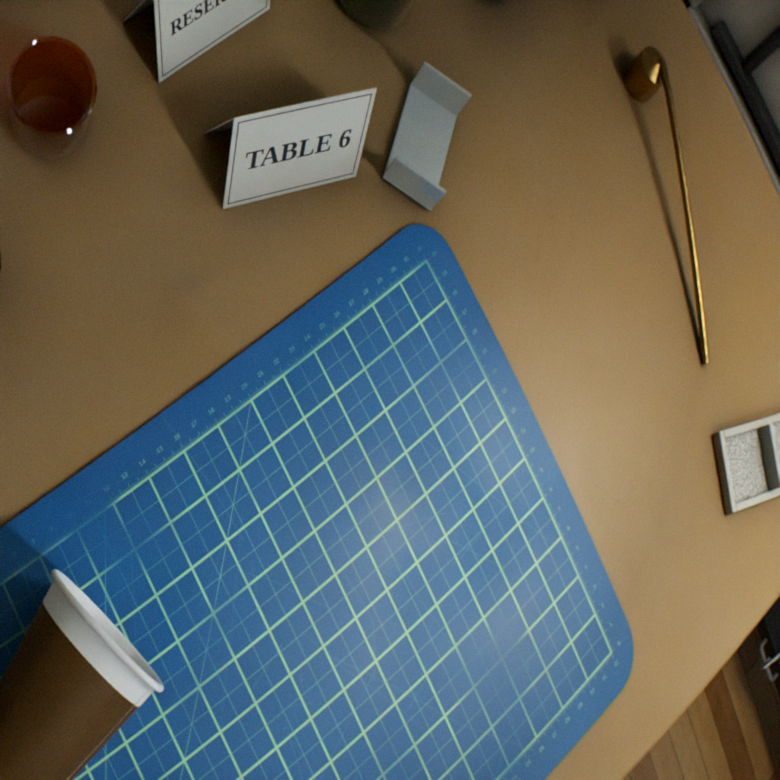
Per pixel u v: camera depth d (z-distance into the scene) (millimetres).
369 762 496
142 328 562
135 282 570
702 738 1336
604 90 623
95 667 439
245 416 548
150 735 499
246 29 620
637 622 521
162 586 521
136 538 528
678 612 522
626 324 575
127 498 533
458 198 593
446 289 573
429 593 523
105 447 543
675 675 511
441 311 569
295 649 513
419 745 499
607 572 529
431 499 538
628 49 635
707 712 1348
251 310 568
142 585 521
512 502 538
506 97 616
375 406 552
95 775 492
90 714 441
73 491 533
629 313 577
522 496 539
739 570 530
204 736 499
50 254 573
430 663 512
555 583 525
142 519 530
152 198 585
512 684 508
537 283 580
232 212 584
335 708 504
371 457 544
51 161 589
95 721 442
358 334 563
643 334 573
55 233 576
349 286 571
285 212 585
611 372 565
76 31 614
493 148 605
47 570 521
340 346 561
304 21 624
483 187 596
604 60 631
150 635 513
